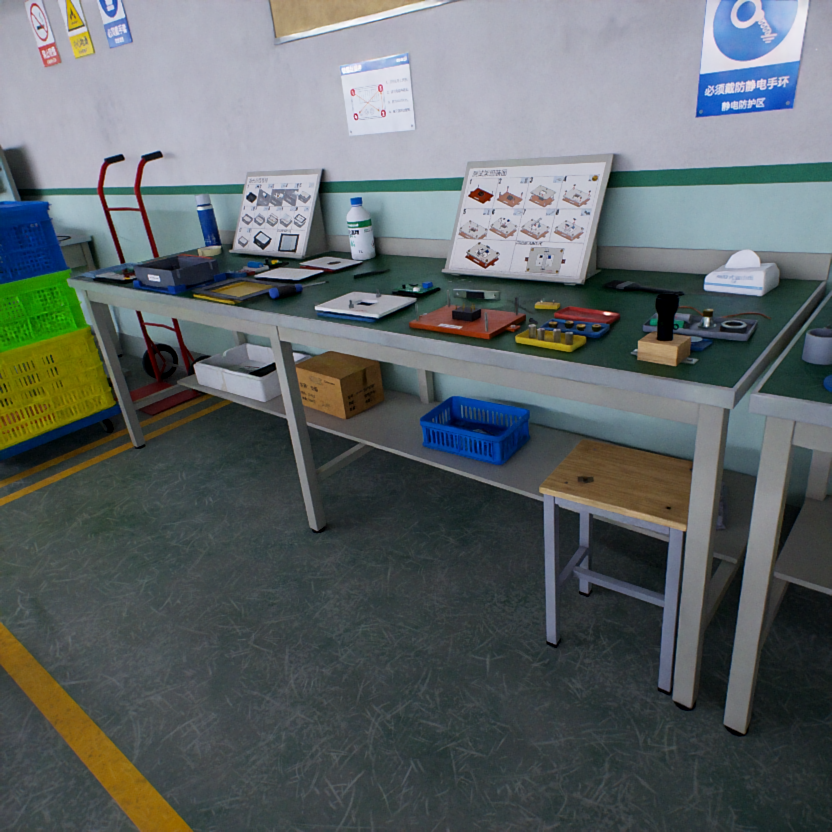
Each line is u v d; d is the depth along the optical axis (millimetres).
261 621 1698
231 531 2099
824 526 1493
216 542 2050
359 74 2048
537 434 2044
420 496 2174
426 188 2056
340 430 2217
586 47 1585
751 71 1388
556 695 1395
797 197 1425
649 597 1420
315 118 2247
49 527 2240
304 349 2819
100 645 1681
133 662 1614
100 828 1235
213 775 1307
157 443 2777
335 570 1859
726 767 1217
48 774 1353
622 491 1289
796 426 974
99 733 1430
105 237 3607
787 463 1001
